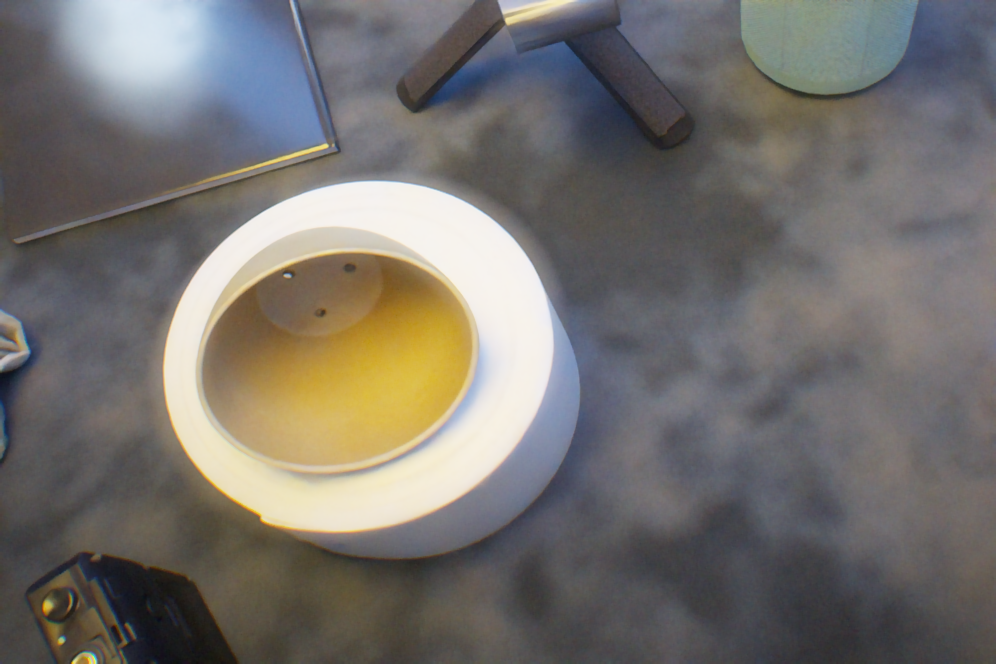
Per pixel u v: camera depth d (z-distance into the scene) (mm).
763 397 620
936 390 611
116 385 665
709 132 694
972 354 618
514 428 525
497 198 690
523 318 548
